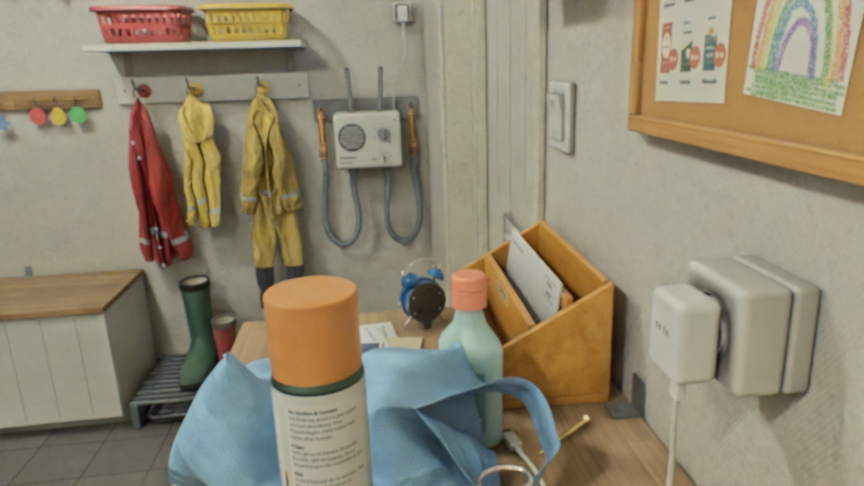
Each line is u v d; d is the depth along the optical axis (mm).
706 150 470
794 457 394
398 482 473
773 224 398
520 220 1531
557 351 617
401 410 492
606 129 658
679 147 509
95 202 2399
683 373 378
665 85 499
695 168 487
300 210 2492
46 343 2110
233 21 2283
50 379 2145
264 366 674
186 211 2445
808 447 381
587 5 690
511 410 628
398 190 2515
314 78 2366
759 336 361
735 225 439
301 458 390
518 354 614
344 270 2578
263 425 488
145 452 2100
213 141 2286
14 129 2300
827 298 356
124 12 2063
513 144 1553
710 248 473
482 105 1845
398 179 2503
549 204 880
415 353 532
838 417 355
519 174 1512
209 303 2402
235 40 2132
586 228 737
